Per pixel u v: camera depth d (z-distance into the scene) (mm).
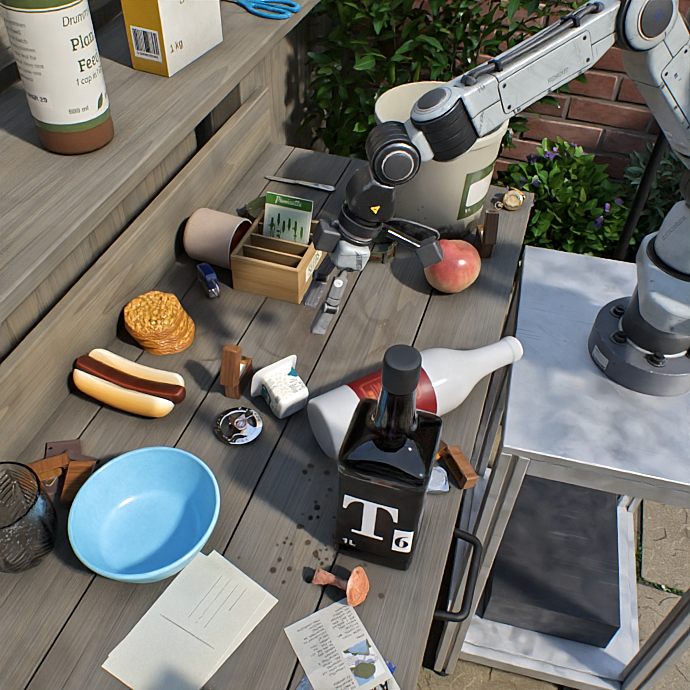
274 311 1018
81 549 692
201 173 1102
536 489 1546
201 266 1025
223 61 853
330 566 742
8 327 955
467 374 853
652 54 698
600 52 676
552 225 1742
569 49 659
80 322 880
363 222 713
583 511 1510
